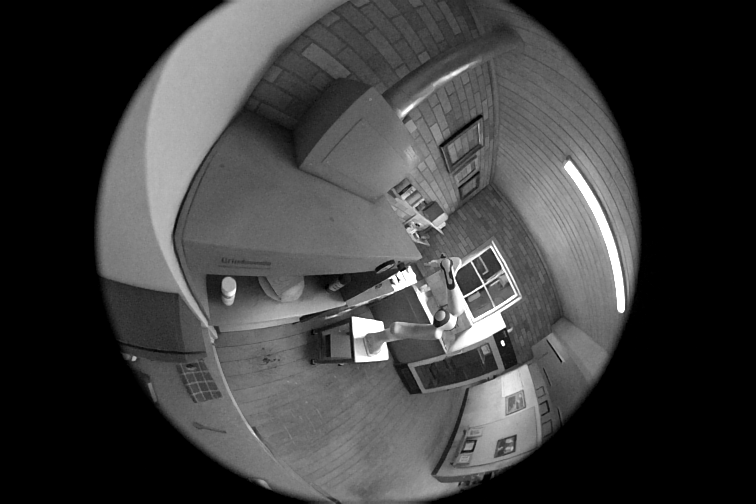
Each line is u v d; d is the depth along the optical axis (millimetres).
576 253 527
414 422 1201
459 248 2184
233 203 189
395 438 858
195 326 183
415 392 1569
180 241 98
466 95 604
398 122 384
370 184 573
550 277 1158
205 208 143
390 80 479
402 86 377
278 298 679
